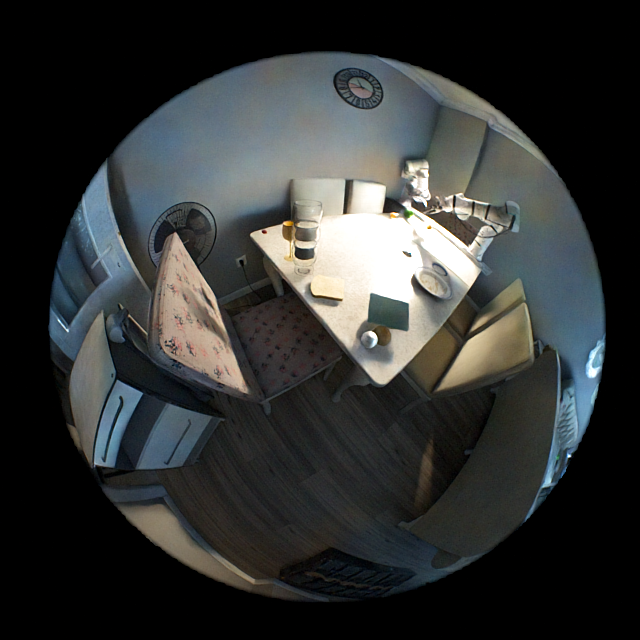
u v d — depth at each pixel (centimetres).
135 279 44.3
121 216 28.2
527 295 106.8
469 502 33.5
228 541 30.7
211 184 61.0
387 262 69.4
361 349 44.0
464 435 94.5
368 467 82.9
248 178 72.8
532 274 90.7
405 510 61.5
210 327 39.3
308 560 31.0
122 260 32.8
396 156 105.3
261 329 76.5
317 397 106.9
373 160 102.8
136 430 27.4
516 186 51.4
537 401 42.7
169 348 17.9
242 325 76.8
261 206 95.4
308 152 76.3
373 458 86.6
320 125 58.5
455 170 99.4
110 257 25.6
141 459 22.1
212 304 51.6
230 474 68.1
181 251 35.9
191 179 49.6
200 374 25.6
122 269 34.8
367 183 113.4
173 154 27.6
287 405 101.3
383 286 59.4
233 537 35.3
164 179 36.5
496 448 54.5
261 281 149.3
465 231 130.0
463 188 108.0
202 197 63.9
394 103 42.5
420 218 128.7
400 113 54.4
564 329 56.8
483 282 160.9
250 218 97.8
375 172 116.1
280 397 103.5
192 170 45.3
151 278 73.1
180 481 51.8
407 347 46.1
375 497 69.9
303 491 70.4
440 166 110.3
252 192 82.8
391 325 44.2
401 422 101.7
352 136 74.4
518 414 56.3
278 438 88.5
